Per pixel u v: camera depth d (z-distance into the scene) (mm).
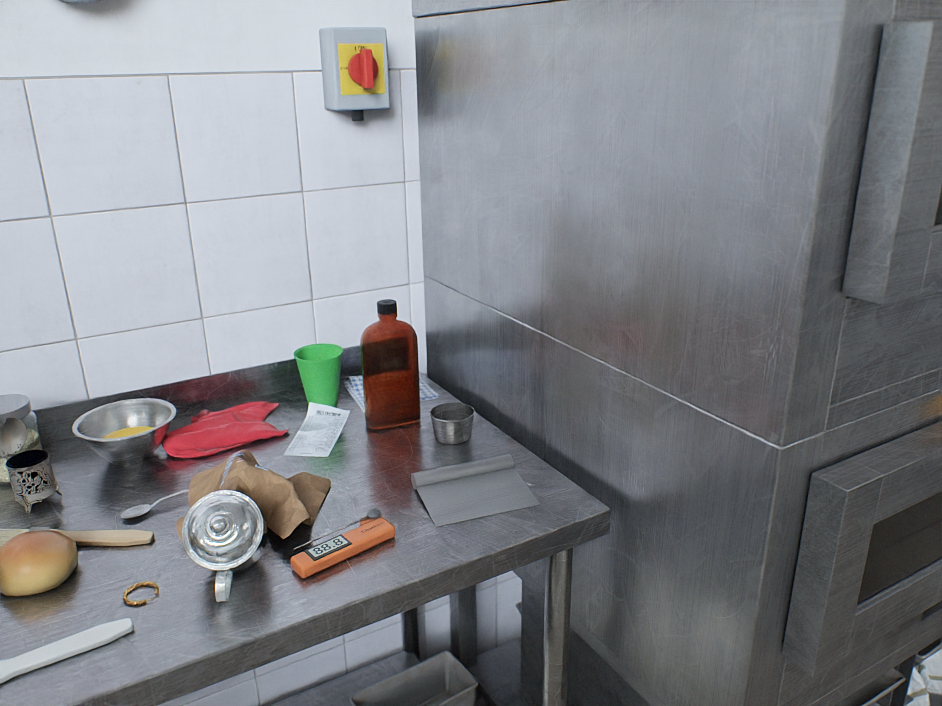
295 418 1314
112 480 1125
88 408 1257
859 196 719
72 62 1124
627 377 986
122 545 969
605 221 965
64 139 1146
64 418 1243
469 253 1284
